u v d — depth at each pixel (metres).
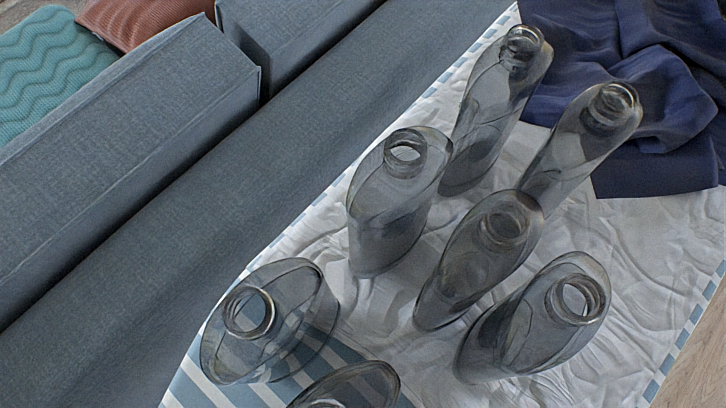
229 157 0.609
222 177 0.597
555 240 0.456
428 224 0.462
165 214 0.576
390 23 0.704
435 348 0.415
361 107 0.648
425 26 0.702
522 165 0.490
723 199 0.475
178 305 0.555
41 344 0.512
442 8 0.717
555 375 0.406
